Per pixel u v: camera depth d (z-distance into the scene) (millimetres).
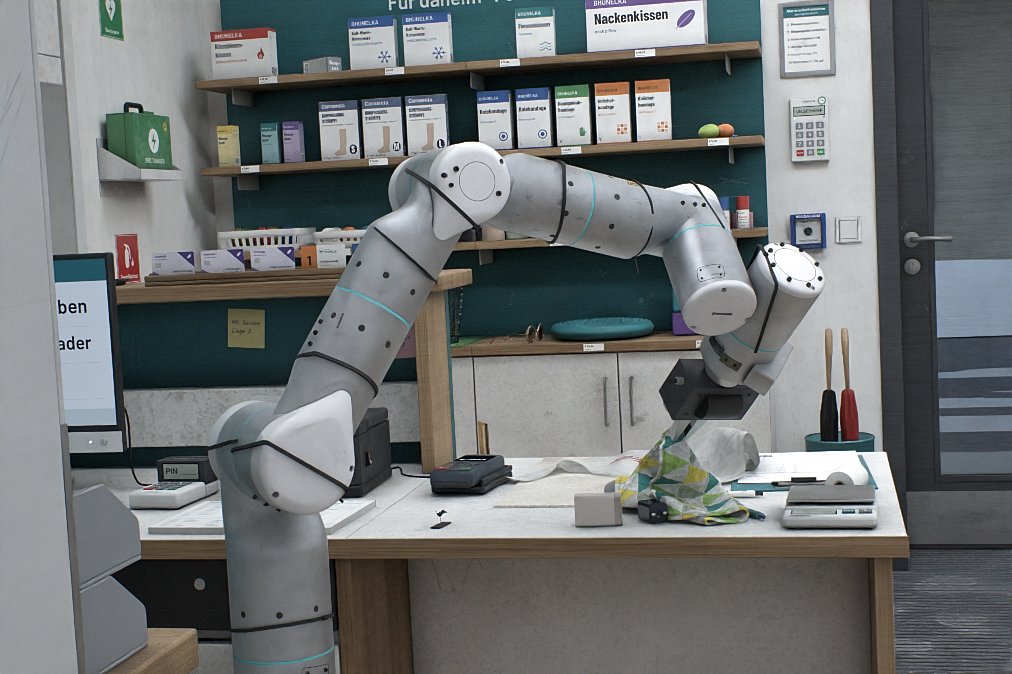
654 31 4631
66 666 640
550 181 1955
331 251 2797
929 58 4994
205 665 2318
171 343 2986
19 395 609
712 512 2223
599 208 1984
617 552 2147
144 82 4730
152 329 2991
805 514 2140
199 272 2856
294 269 2803
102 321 2688
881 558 2106
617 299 4958
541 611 2513
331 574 2261
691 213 2062
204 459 2627
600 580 2488
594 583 2491
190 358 2980
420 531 2254
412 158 1946
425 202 1832
